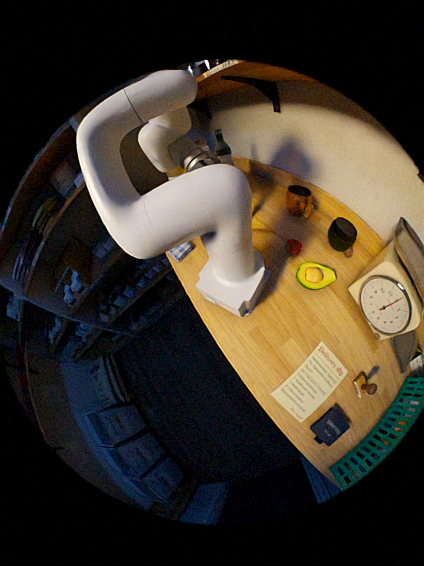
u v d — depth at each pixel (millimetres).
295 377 256
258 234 412
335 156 194
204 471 650
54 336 555
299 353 275
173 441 863
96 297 910
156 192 111
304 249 364
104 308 934
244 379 281
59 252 527
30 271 215
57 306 496
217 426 900
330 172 259
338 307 287
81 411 555
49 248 433
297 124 185
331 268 326
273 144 340
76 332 753
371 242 272
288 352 283
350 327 260
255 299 331
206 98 222
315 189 359
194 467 685
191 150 226
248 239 190
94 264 670
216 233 168
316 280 286
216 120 378
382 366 182
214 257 216
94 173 67
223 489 416
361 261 306
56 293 466
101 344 1163
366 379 191
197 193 112
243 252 205
